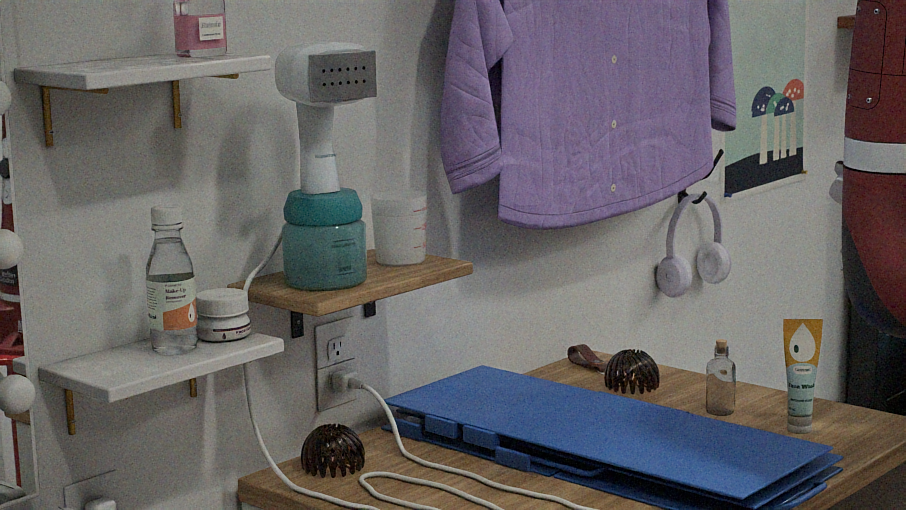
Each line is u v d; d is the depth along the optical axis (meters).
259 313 1.843
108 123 1.640
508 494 1.762
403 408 1.965
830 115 2.887
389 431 1.989
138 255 1.694
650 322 2.506
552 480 1.804
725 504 1.708
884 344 3.015
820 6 2.802
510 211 2.042
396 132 1.985
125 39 1.643
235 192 1.789
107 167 1.647
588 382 2.184
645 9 2.224
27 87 1.559
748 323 2.753
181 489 1.786
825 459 1.800
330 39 1.873
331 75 1.682
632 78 2.218
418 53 1.997
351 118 1.919
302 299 1.714
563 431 1.856
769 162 2.731
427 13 2.000
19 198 1.569
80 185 1.623
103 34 1.620
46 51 1.570
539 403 1.966
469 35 1.916
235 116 1.774
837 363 3.047
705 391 2.133
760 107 2.681
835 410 2.040
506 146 2.017
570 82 2.108
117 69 1.500
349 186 1.932
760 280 2.766
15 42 1.541
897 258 1.508
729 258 2.562
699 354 2.637
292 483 1.786
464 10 1.914
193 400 1.782
